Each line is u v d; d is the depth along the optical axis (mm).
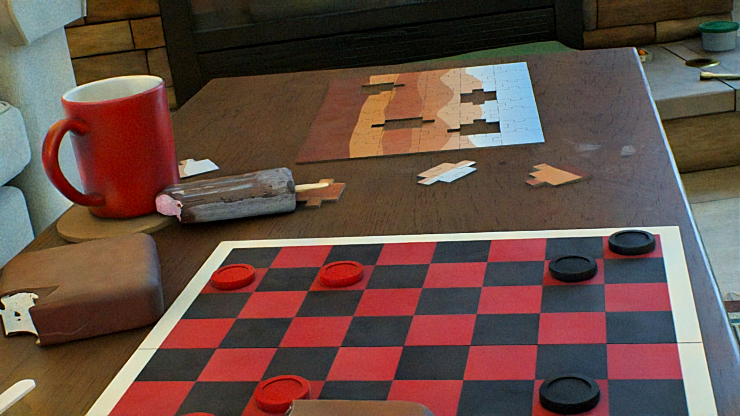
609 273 652
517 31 2381
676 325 582
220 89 1228
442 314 626
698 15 2413
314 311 650
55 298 648
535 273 664
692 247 680
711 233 1829
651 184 791
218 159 974
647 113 956
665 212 739
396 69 1221
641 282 636
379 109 1061
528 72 1140
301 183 884
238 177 834
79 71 2316
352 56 2365
